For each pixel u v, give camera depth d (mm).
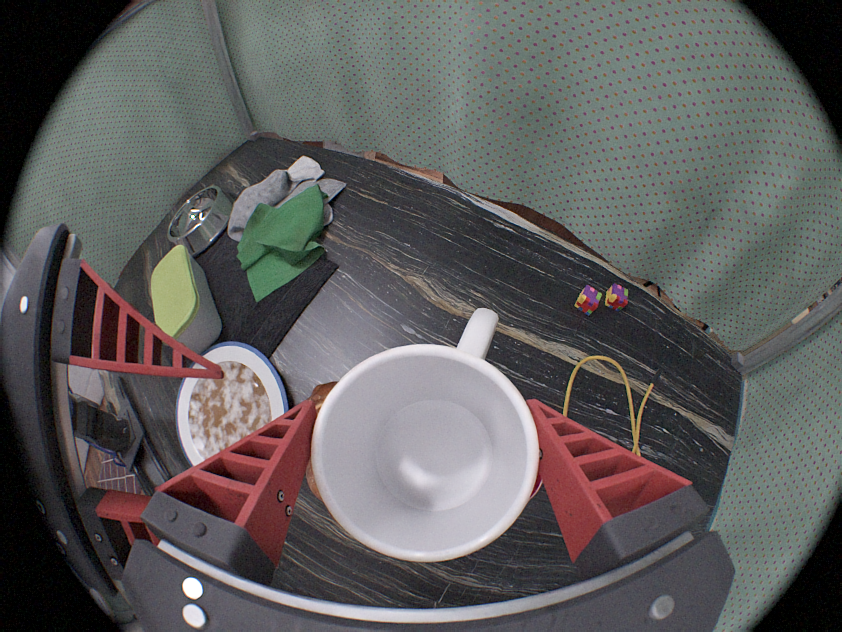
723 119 169
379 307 480
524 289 494
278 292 489
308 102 591
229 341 448
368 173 632
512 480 104
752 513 185
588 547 52
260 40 393
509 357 443
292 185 572
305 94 566
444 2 256
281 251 487
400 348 111
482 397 135
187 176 659
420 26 318
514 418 107
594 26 198
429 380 145
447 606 277
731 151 198
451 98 432
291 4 294
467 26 278
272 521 58
